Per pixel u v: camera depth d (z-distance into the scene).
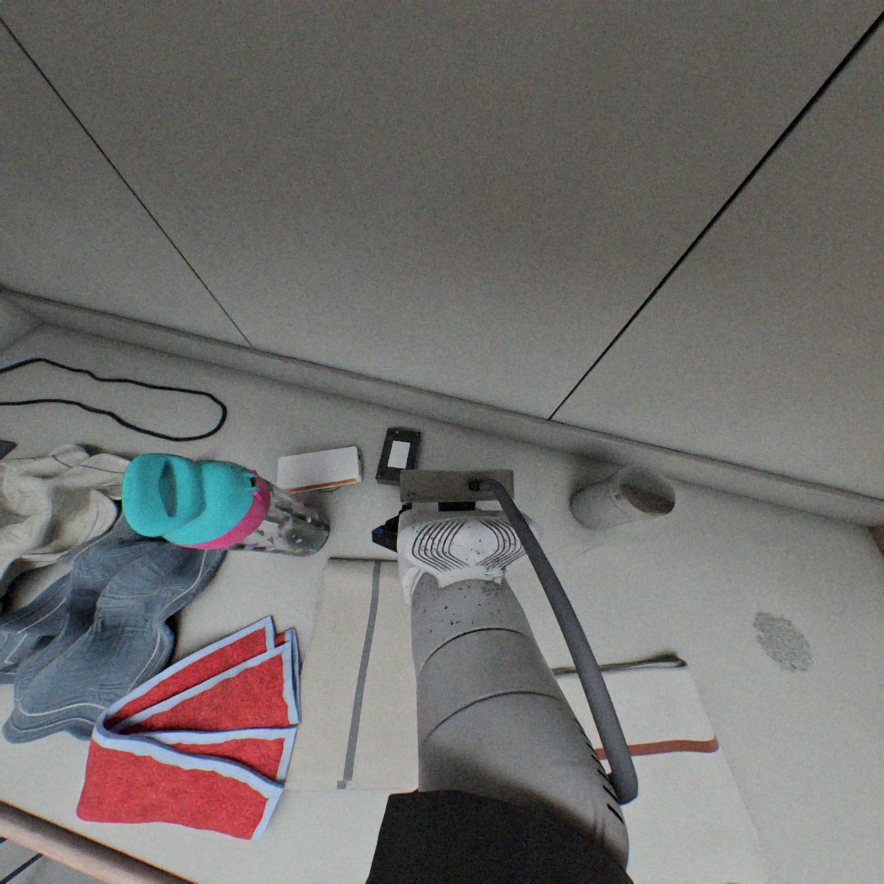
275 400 0.455
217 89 0.175
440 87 0.151
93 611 0.282
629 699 0.284
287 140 0.189
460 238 0.215
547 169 0.168
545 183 0.174
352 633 0.301
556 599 0.082
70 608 0.266
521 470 0.415
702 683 0.300
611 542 0.369
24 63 0.190
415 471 0.172
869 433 0.274
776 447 0.324
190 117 0.192
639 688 0.289
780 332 0.214
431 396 0.399
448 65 0.144
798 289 0.188
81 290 0.413
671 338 0.241
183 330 0.437
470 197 0.190
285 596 0.320
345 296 0.294
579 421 0.378
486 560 0.139
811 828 0.252
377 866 0.065
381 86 0.156
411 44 0.141
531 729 0.077
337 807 0.243
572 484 0.408
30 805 0.235
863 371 0.224
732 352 0.238
